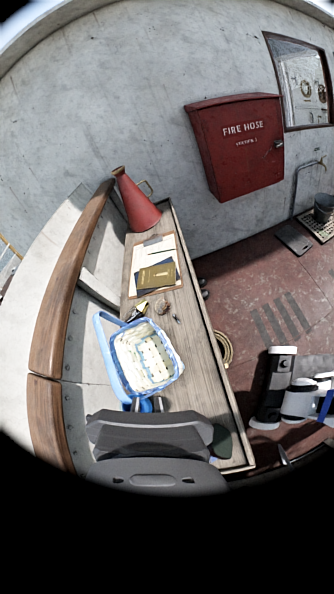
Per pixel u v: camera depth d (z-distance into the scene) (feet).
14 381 0.357
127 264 2.271
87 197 3.063
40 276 1.348
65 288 1.060
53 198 3.162
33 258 1.364
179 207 4.117
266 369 2.285
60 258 1.425
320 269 3.446
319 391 0.630
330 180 4.560
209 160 2.877
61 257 1.432
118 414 0.224
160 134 2.927
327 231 4.043
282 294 3.501
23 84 1.279
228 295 4.098
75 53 1.354
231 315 3.639
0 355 0.418
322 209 4.009
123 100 2.332
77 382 0.741
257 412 1.381
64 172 2.889
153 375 1.038
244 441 0.332
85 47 1.337
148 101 2.453
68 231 2.140
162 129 2.869
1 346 0.487
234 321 3.488
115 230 2.983
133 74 2.031
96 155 2.885
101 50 1.503
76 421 0.397
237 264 4.750
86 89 1.976
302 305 3.031
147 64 1.945
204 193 4.001
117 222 3.214
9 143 1.950
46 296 1.031
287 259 4.181
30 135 2.101
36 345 0.649
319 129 3.183
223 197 3.306
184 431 0.180
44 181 2.844
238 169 2.956
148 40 1.577
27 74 1.168
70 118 2.243
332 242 3.803
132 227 2.826
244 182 3.167
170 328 1.384
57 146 2.498
